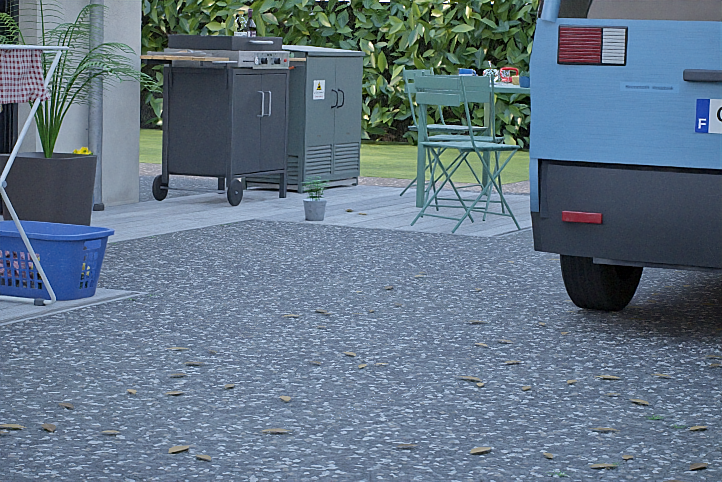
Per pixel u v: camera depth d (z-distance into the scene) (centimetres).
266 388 519.3
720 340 626.2
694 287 764.4
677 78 595.9
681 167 601.9
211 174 1069.2
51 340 589.7
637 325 655.8
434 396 514.5
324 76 1179.3
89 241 697.0
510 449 450.0
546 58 617.1
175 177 1273.2
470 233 950.2
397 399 508.7
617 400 516.0
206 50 1066.1
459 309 682.9
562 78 613.7
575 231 616.7
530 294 728.7
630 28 601.3
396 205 1099.6
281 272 775.9
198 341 595.7
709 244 595.9
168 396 504.0
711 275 806.4
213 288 720.8
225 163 1064.7
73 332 606.2
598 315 677.5
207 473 416.8
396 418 483.1
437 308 683.9
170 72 1073.0
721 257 596.0
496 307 690.8
